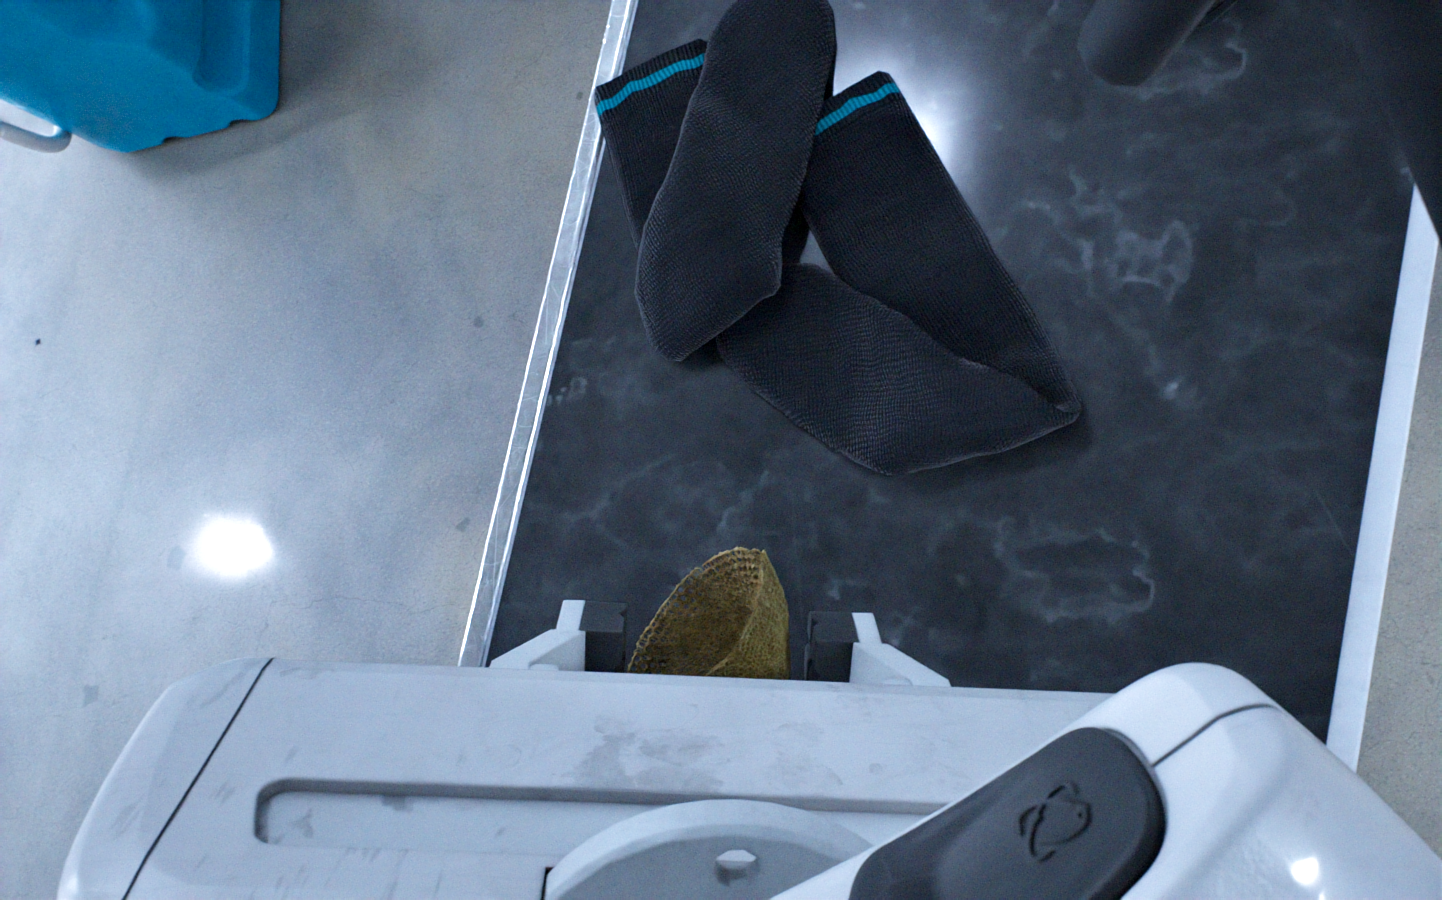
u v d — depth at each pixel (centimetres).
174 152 195.1
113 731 179.2
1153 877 8.8
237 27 183.0
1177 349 49.7
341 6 188.1
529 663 23.2
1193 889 8.7
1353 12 6.0
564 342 59.9
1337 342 47.7
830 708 20.8
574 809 18.1
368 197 179.8
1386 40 5.9
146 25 164.3
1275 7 50.7
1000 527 51.0
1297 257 48.7
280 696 20.2
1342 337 47.6
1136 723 10.2
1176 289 50.2
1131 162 51.7
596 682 21.2
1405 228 47.5
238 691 20.2
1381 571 45.9
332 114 185.0
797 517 54.2
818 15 57.2
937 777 19.1
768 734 20.0
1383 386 46.9
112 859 16.1
